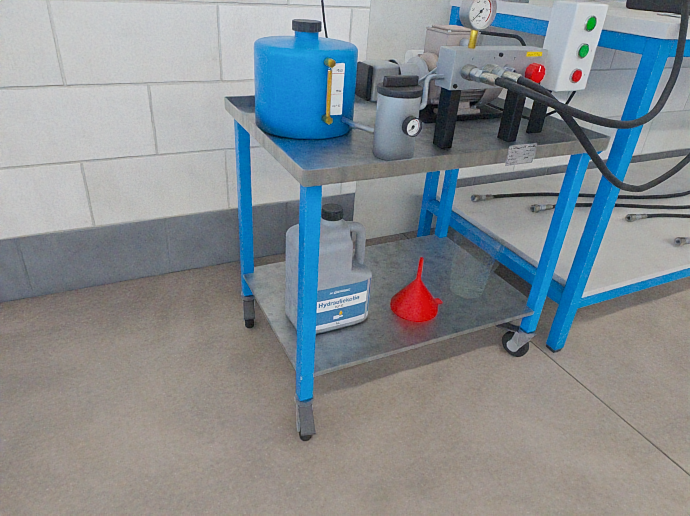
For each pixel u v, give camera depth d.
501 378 1.330
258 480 1.028
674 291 1.760
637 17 1.091
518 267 1.495
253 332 1.432
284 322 1.201
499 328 1.516
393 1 1.553
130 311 1.481
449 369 1.348
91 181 1.428
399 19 1.589
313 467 1.062
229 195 1.629
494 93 1.242
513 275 1.788
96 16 1.249
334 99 0.989
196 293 1.579
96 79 1.314
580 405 1.262
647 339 1.513
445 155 0.902
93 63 1.294
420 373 1.328
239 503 0.982
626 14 1.167
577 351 1.445
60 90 1.291
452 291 1.360
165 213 1.565
